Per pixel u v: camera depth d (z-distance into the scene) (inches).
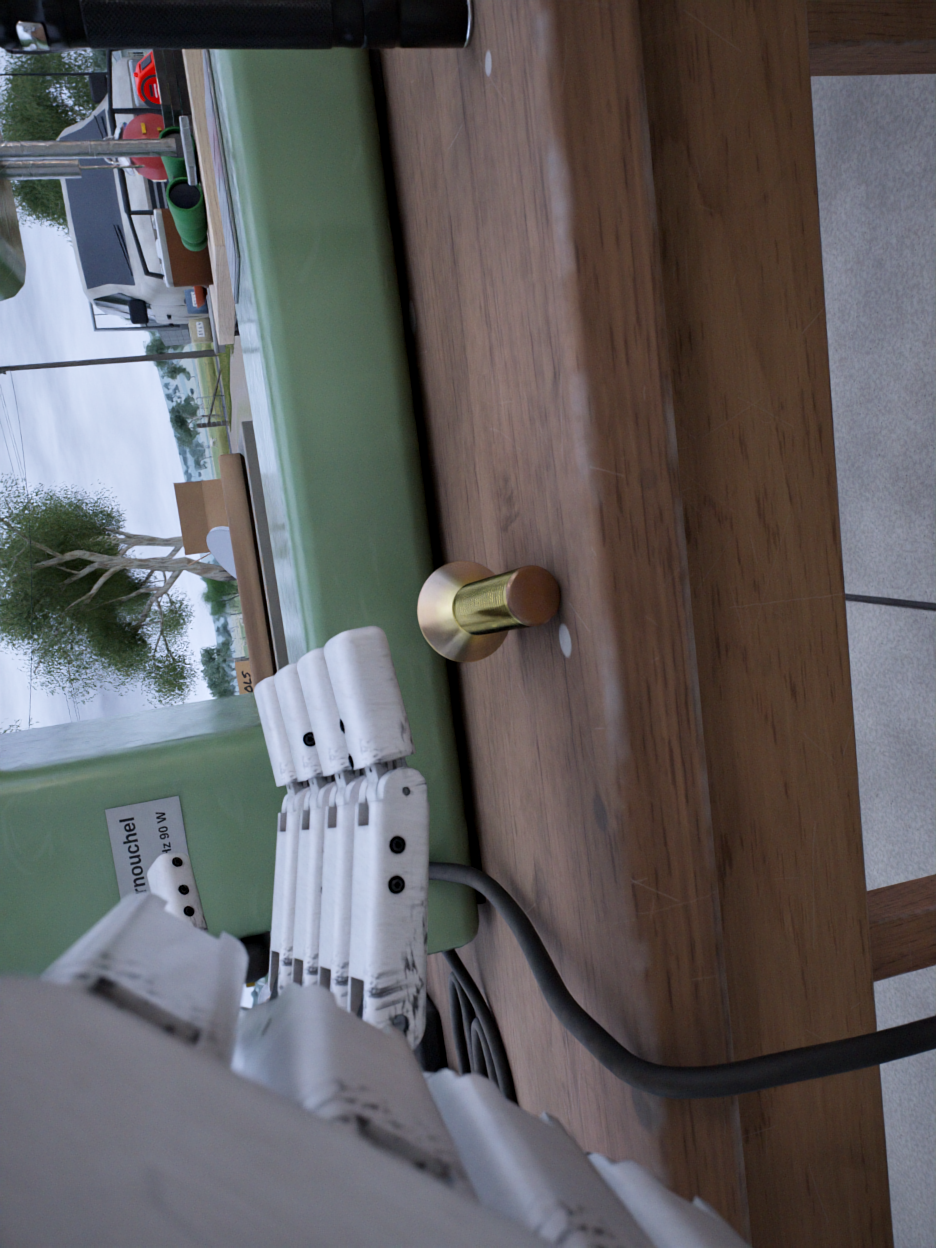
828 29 27.83
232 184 13.87
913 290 42.51
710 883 9.26
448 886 14.81
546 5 8.05
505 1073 15.50
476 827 15.33
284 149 13.16
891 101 42.17
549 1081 13.15
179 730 15.85
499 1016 15.81
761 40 10.76
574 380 8.49
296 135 13.18
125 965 2.69
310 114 13.20
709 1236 3.52
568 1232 2.66
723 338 10.99
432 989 23.22
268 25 9.11
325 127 13.27
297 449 13.61
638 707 8.86
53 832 14.35
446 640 10.86
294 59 13.08
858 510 48.39
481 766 14.31
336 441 13.72
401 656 14.27
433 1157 2.59
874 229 44.33
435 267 12.52
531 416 9.67
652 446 8.65
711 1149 9.53
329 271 13.47
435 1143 2.71
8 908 14.30
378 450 13.89
